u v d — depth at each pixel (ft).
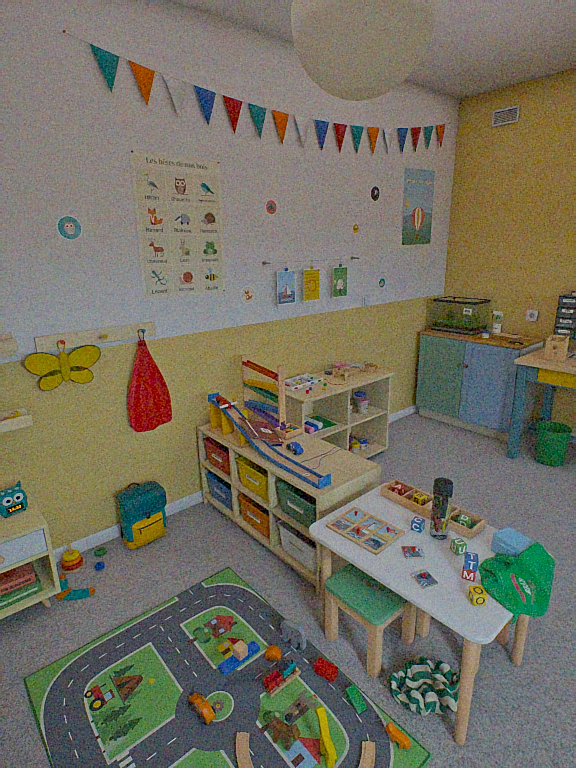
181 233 7.768
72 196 6.587
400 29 3.193
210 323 8.538
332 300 10.518
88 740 4.812
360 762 4.521
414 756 4.599
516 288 11.878
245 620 6.299
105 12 6.361
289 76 8.500
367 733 4.823
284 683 5.346
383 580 4.840
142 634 6.108
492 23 7.819
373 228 10.898
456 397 12.347
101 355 7.347
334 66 3.406
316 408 10.695
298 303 9.859
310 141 9.136
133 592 6.876
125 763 4.591
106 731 4.897
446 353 12.326
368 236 10.844
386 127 10.450
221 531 8.288
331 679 5.372
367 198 10.545
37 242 6.425
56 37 6.059
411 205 11.624
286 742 4.643
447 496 5.194
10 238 6.208
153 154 7.190
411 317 12.695
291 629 5.809
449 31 8.087
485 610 4.409
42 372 6.655
